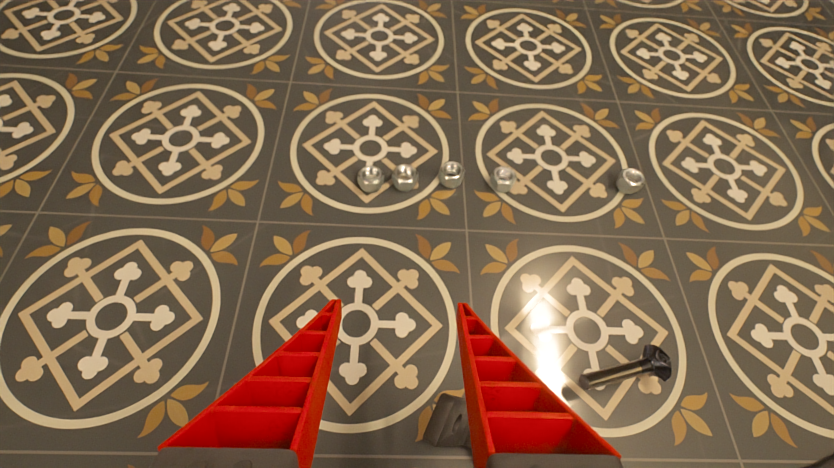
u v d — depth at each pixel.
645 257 0.347
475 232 0.348
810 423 0.288
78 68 0.414
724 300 0.332
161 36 0.447
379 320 0.305
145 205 0.340
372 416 0.272
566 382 0.291
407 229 0.345
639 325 0.316
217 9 0.477
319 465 0.256
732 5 0.555
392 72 0.443
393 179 0.361
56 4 0.462
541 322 0.312
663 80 0.466
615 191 0.381
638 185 0.369
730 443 0.278
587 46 0.488
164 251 0.321
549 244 0.347
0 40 0.427
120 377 0.274
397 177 0.354
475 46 0.474
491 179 0.368
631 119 0.430
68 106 0.389
